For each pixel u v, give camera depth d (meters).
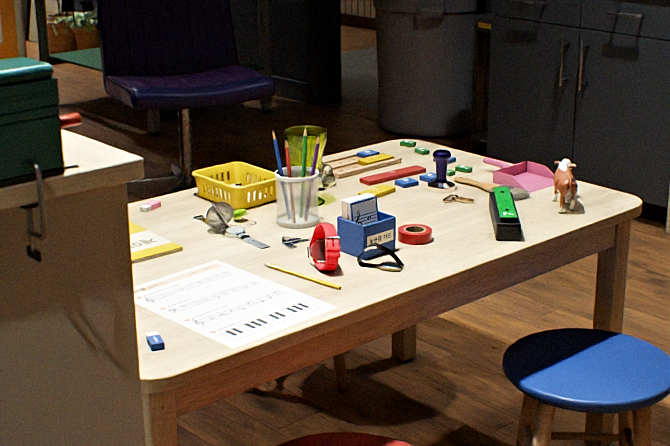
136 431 1.424
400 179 2.350
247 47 5.917
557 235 2.043
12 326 1.268
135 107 3.728
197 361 1.557
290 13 5.591
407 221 2.122
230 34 4.250
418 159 2.534
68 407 1.345
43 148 1.196
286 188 2.137
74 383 1.343
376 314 1.764
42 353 1.303
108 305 1.350
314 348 1.740
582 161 3.946
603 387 1.970
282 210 2.085
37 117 1.183
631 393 1.947
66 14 7.010
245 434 2.487
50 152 1.203
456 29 4.784
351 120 5.274
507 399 2.632
